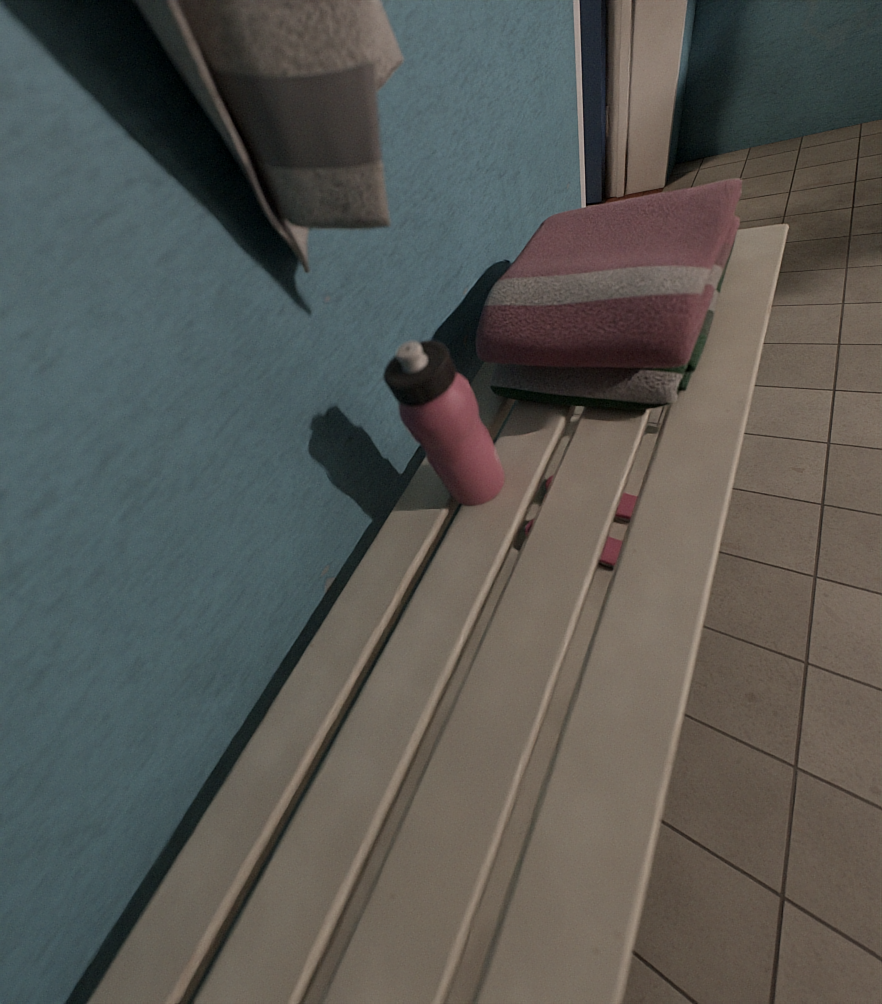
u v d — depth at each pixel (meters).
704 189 0.386
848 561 0.593
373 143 0.218
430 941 0.229
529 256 0.433
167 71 0.216
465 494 0.378
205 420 0.278
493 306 0.396
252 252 0.277
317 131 0.211
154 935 0.283
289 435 0.340
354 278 0.357
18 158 0.180
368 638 0.357
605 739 0.253
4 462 0.200
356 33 0.186
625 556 0.314
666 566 0.299
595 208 0.444
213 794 0.366
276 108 0.202
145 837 0.318
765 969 0.418
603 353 0.337
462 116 0.425
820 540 0.622
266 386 0.310
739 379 0.370
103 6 0.190
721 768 0.516
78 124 0.193
